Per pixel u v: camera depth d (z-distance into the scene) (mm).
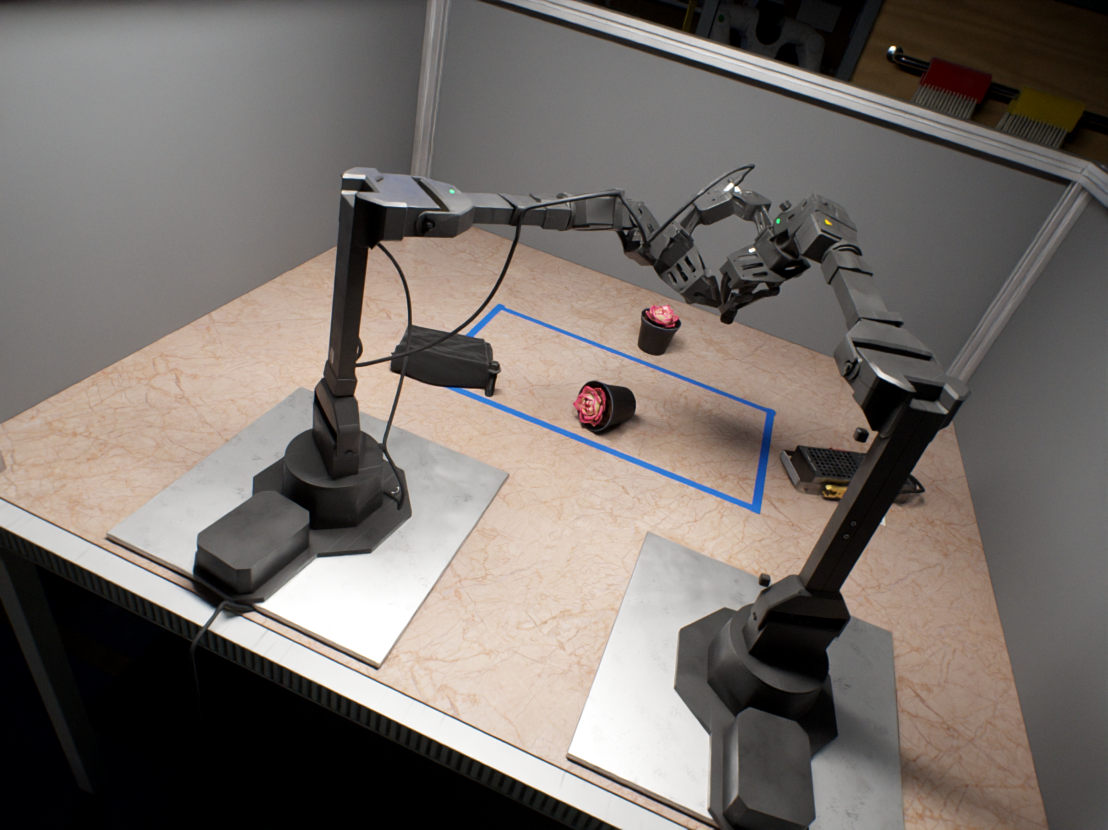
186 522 869
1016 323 1437
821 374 1605
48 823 1346
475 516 990
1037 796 842
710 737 792
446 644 827
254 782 1281
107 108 912
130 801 1409
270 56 1154
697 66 1462
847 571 740
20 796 1371
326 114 1353
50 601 1706
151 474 929
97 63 876
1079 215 1339
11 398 939
